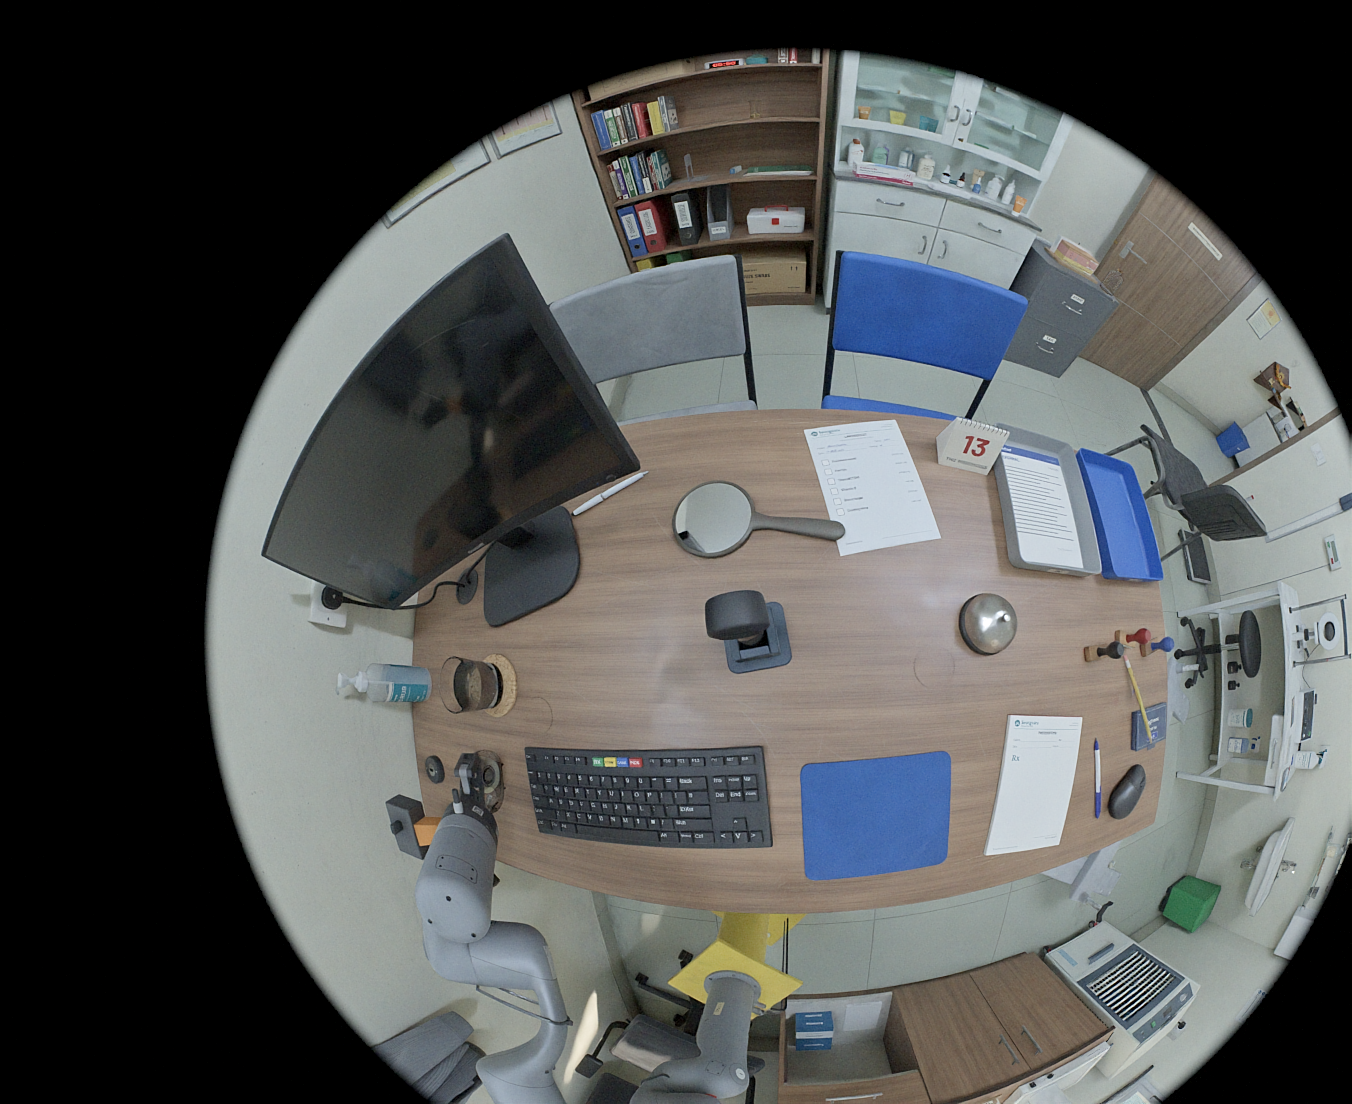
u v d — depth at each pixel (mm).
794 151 513
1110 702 453
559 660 455
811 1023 898
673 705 450
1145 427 849
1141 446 1360
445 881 145
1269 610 743
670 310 529
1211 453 1422
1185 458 852
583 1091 358
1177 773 1139
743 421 496
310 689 187
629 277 427
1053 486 486
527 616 462
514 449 249
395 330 65
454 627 459
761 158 552
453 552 325
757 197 808
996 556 475
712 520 466
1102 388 1404
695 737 446
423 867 147
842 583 469
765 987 542
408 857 336
